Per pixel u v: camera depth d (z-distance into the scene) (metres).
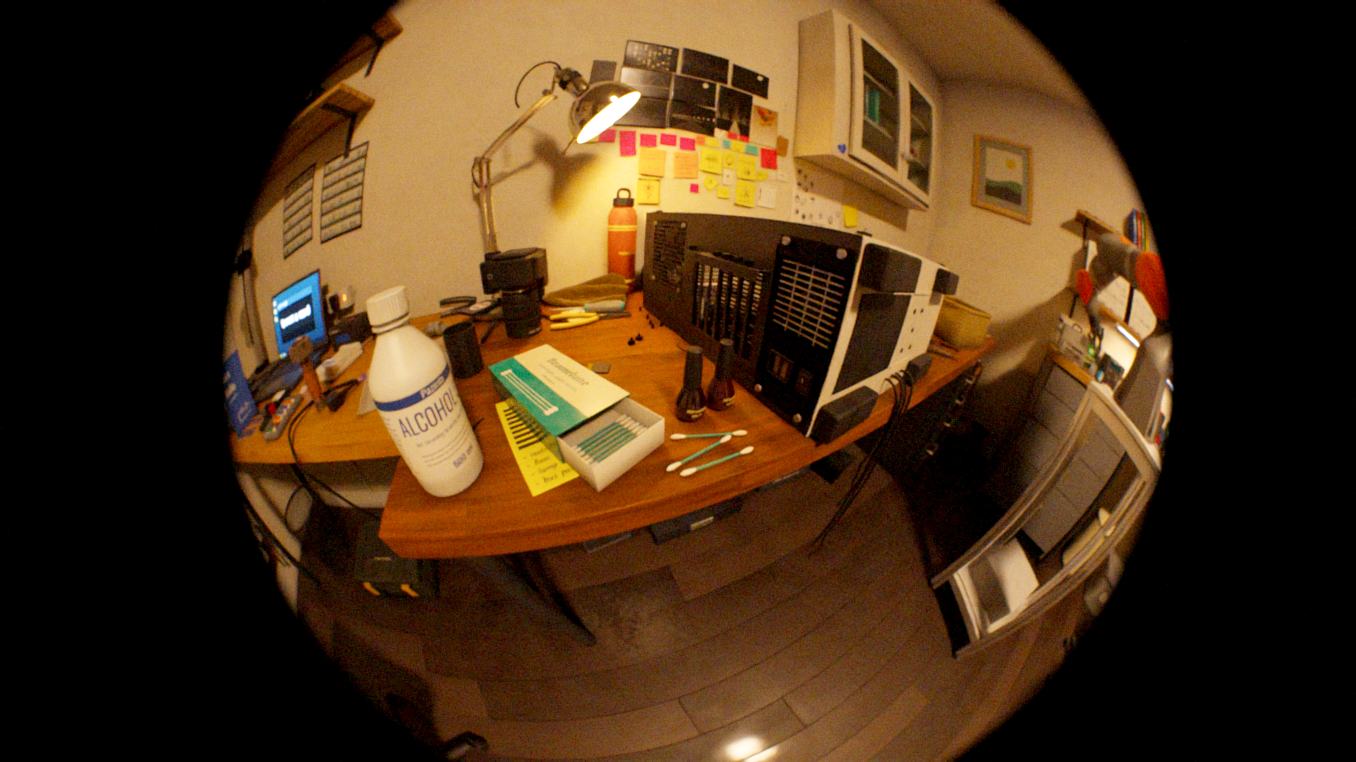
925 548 0.777
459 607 0.468
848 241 0.204
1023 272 0.862
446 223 0.478
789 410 0.301
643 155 0.621
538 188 0.555
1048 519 0.464
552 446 0.228
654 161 0.641
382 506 0.625
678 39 0.450
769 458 0.261
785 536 0.904
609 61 0.435
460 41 0.196
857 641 0.515
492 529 0.159
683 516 0.896
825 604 0.656
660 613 0.638
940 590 0.592
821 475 1.172
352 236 0.319
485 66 0.297
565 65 0.398
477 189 0.480
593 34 0.365
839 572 0.756
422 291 0.516
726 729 0.306
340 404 0.202
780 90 0.637
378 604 0.284
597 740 0.232
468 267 0.560
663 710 0.359
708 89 0.573
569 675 0.408
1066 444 0.275
